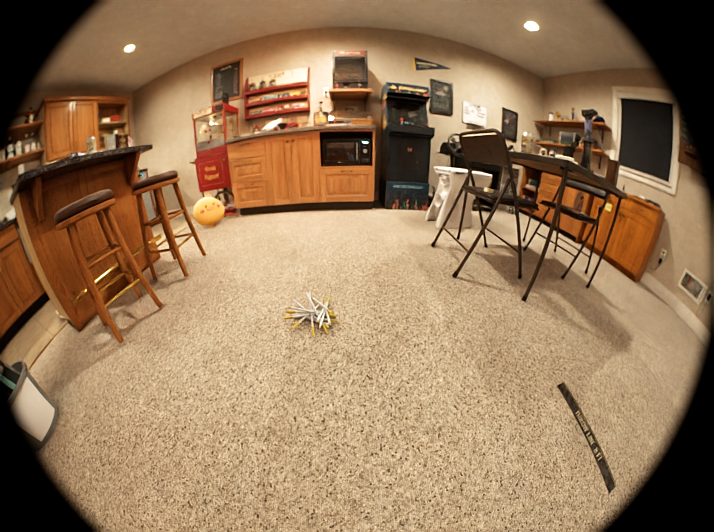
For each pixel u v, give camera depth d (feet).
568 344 1.808
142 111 5.624
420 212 7.239
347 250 4.439
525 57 4.157
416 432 1.365
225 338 2.277
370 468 1.123
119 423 0.931
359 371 1.968
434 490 0.896
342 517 0.771
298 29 4.897
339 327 2.526
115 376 1.378
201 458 1.005
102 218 1.795
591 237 4.500
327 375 1.927
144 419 1.110
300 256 4.226
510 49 4.111
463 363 1.941
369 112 7.061
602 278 3.081
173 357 1.888
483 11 2.571
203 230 6.166
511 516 0.496
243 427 1.360
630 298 2.176
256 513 0.720
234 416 1.437
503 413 1.341
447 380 1.789
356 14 4.106
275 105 6.713
